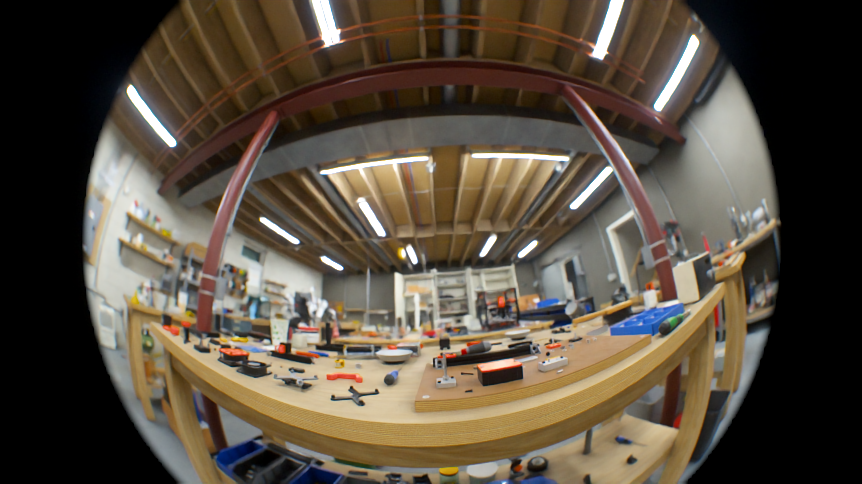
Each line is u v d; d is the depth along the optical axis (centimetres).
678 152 119.1
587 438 38.9
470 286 562.6
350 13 78.6
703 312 16.2
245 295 303.4
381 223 400.1
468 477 43.4
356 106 163.4
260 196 231.4
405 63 106.6
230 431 53.3
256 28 52.8
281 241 396.5
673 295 45.4
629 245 285.3
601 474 20.4
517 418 16.9
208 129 109.1
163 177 114.8
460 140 162.4
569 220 408.6
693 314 17.6
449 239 504.7
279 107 102.6
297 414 17.1
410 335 298.4
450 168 264.5
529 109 142.9
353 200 287.5
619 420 43.4
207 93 73.8
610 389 16.3
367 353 60.8
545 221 392.3
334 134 141.7
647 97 97.3
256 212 279.8
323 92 103.5
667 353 15.9
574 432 18.5
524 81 105.0
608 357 20.7
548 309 311.2
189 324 26.5
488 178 264.0
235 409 19.5
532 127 145.7
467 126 148.0
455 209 345.1
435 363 38.3
